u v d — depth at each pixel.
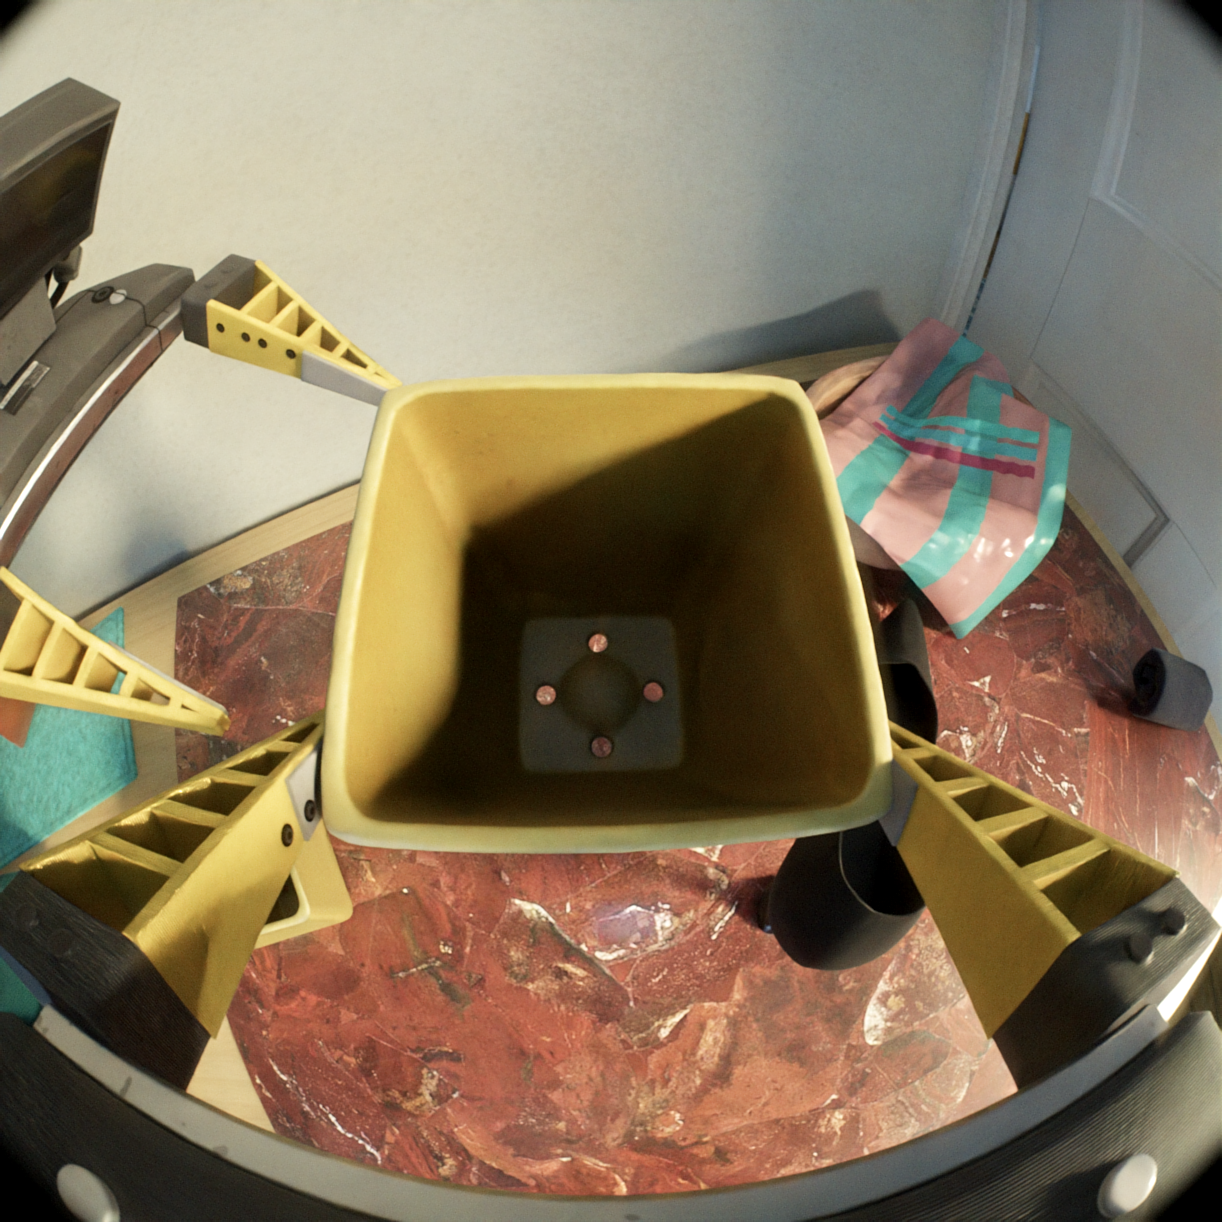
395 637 0.101
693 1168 0.174
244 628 0.364
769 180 0.374
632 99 0.284
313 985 0.232
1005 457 0.329
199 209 0.222
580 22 0.219
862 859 0.219
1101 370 0.425
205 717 0.085
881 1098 0.186
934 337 0.407
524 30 0.214
